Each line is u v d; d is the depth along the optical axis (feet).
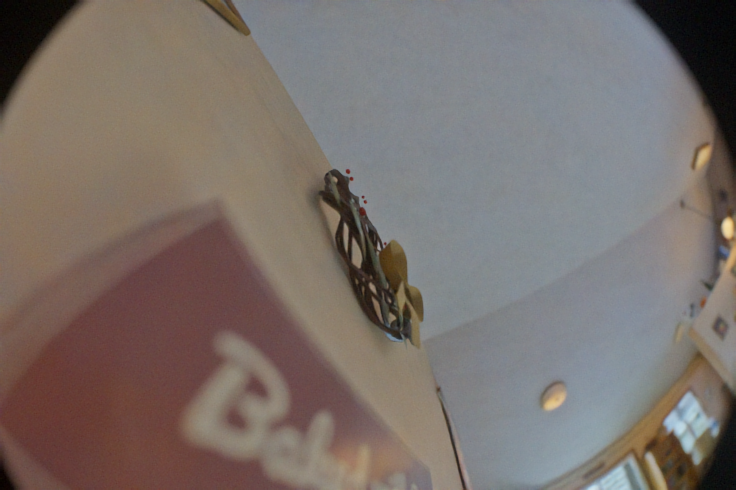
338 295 0.927
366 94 2.014
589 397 5.663
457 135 2.432
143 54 0.193
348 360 0.747
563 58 1.353
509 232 3.729
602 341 5.197
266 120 0.883
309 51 1.574
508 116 2.197
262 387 0.266
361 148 2.489
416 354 3.206
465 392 6.285
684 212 2.956
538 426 6.217
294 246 0.702
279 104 1.277
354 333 0.925
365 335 1.066
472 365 6.071
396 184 2.894
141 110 0.219
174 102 0.307
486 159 2.688
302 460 0.261
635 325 4.765
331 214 1.434
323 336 0.648
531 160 2.680
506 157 2.660
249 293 0.319
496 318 5.693
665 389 4.629
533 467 6.705
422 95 2.050
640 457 3.805
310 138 1.959
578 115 1.987
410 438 1.068
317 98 1.985
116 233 0.179
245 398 0.231
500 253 4.102
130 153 0.204
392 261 1.030
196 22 0.399
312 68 1.724
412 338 0.959
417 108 2.169
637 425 5.295
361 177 2.768
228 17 0.696
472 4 1.104
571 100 1.829
